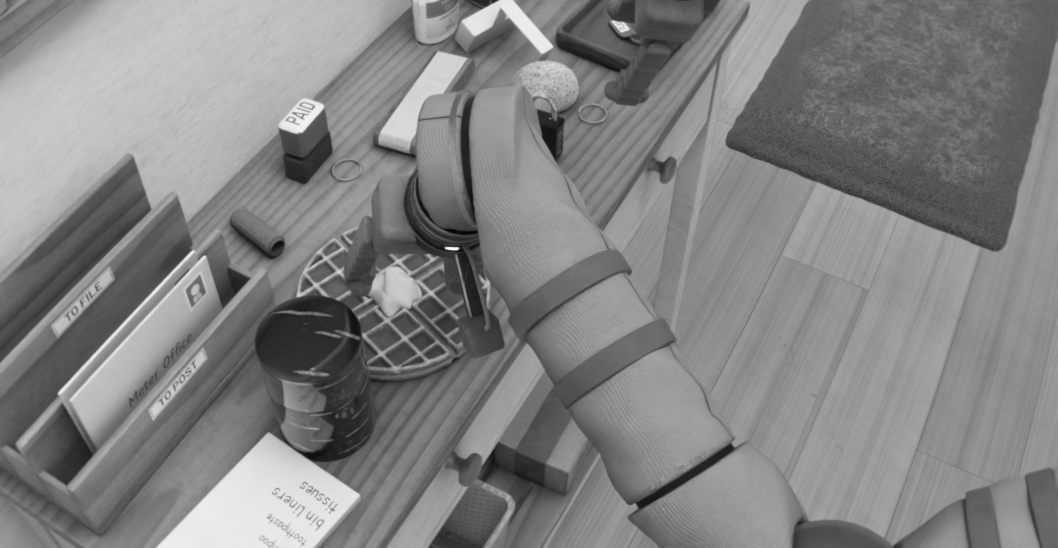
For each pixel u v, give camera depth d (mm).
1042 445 1818
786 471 1786
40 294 827
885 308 2023
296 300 815
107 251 887
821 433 1837
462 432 894
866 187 2234
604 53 1174
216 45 967
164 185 978
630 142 1110
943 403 1879
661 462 572
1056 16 2692
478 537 1476
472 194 623
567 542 1697
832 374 1920
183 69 938
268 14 1022
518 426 1560
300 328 795
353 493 828
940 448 1816
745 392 1892
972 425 1847
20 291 804
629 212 1194
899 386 1903
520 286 604
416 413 889
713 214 2177
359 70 1180
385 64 1188
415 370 901
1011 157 2311
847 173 2261
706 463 575
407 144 1075
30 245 804
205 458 854
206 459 854
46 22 764
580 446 1540
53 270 832
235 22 979
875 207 2201
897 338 1976
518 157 610
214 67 978
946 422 1852
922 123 2376
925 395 1890
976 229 2161
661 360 588
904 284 2064
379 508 830
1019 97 2456
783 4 2672
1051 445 1818
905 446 1819
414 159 1087
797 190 2229
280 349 782
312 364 775
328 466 853
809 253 2113
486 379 913
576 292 591
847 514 1732
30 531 972
